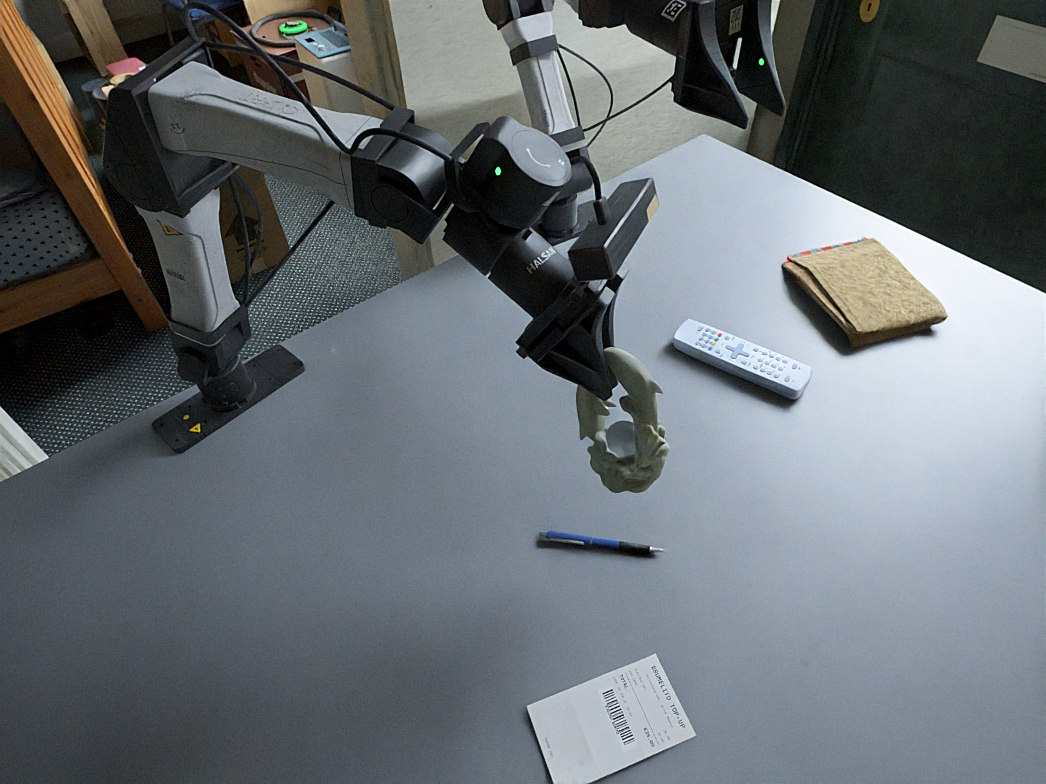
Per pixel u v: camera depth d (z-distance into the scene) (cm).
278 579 72.4
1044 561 71.3
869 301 95.5
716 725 61.4
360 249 254.5
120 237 220.7
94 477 82.3
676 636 67.1
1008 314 97.6
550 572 72.1
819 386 89.1
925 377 89.7
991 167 143.7
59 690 65.0
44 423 199.6
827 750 59.7
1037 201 139.9
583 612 69.0
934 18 137.8
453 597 70.5
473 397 89.5
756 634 67.0
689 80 67.1
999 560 71.5
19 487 81.6
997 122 138.6
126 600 71.2
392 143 52.7
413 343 96.9
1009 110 135.9
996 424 84.0
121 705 63.9
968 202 151.0
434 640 67.5
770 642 66.4
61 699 64.5
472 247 54.0
